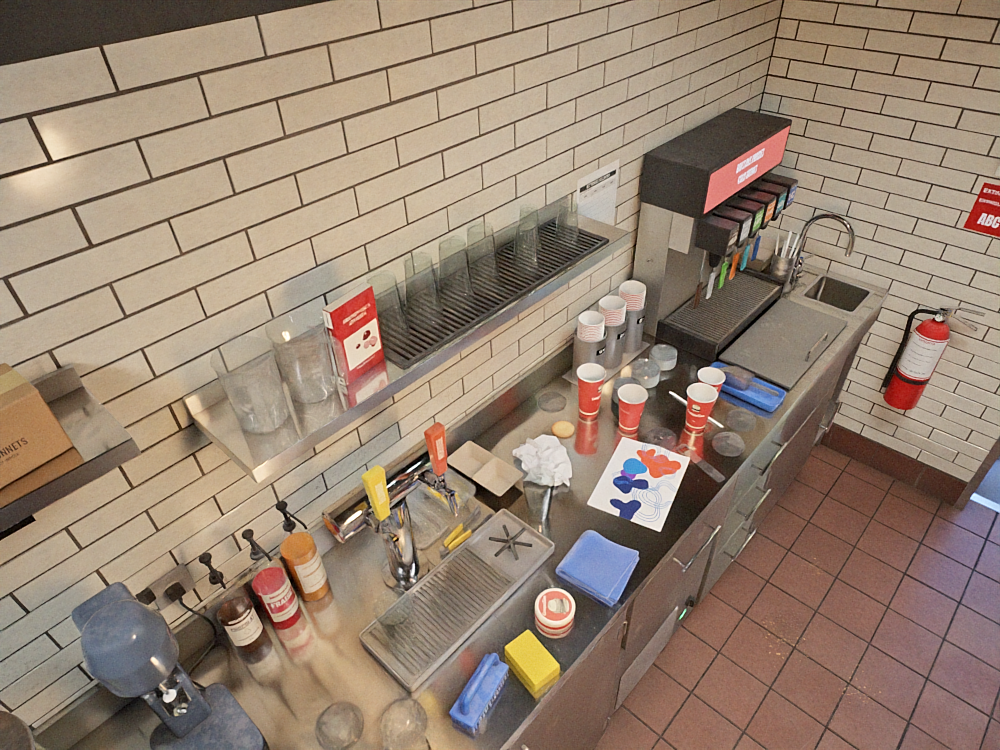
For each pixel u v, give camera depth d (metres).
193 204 1.081
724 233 2.016
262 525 1.517
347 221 1.333
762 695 2.265
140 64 0.938
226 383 1.257
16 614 1.155
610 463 1.913
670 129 2.139
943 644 2.386
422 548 1.703
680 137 2.123
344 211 1.313
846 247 2.627
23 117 0.866
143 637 0.997
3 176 0.877
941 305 2.490
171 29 0.948
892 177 2.388
